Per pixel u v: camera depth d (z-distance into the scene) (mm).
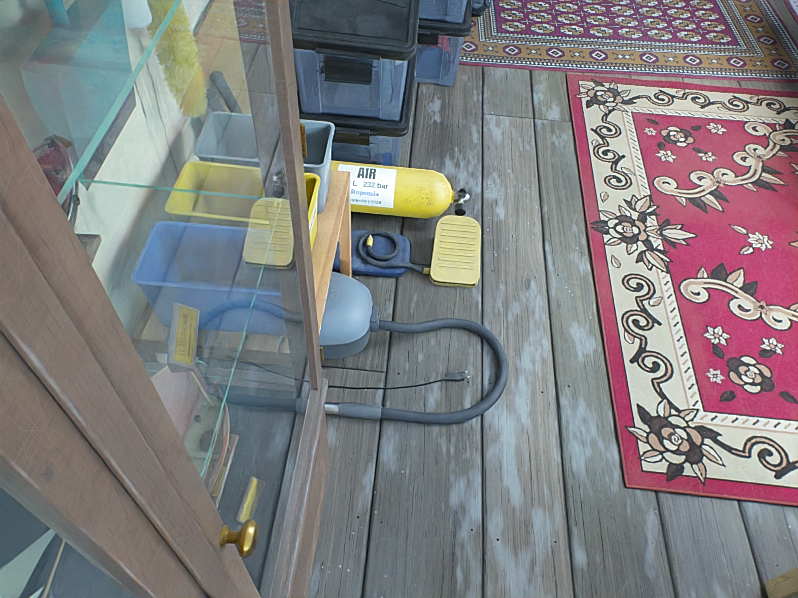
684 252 2264
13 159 235
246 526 586
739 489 1723
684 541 1636
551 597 1535
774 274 2220
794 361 1996
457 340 1983
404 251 2153
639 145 2630
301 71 2549
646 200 2424
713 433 1824
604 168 2528
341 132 2144
